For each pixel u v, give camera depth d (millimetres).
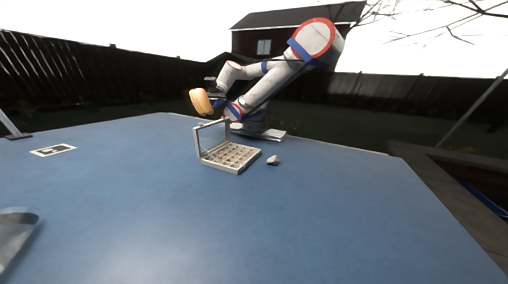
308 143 844
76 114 3235
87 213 354
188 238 315
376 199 460
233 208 394
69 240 297
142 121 1020
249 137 872
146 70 4532
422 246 331
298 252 303
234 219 364
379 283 264
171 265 269
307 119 4173
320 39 408
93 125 891
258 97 610
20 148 602
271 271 270
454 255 317
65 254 274
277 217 377
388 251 316
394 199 465
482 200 1178
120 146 671
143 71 4475
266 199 431
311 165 623
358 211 412
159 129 899
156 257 279
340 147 820
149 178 483
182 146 710
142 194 419
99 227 325
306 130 3222
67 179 455
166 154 631
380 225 375
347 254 306
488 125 5037
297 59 451
